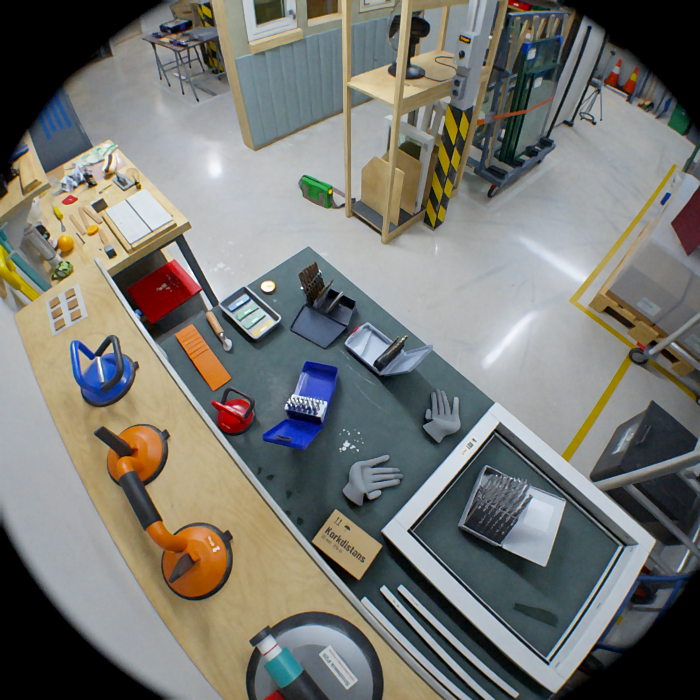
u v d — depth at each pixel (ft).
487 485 2.906
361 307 4.121
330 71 10.066
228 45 7.742
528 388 6.731
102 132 11.217
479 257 8.373
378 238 8.594
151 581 1.620
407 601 2.710
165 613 1.551
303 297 4.171
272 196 9.292
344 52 5.605
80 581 1.229
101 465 1.892
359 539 2.793
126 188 4.932
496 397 6.626
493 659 2.486
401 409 3.520
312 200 9.122
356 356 3.801
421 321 7.430
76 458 1.902
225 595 1.613
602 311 7.702
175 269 6.201
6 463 1.292
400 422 3.454
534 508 2.896
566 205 9.511
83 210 4.740
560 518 2.780
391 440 3.366
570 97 10.638
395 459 3.279
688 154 11.953
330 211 9.034
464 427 3.444
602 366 7.004
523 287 7.960
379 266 8.152
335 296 4.147
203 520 1.783
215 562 1.631
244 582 1.648
